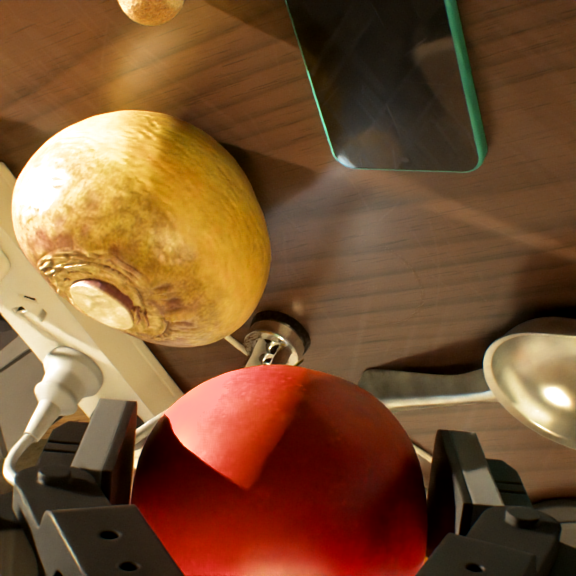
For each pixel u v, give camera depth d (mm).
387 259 664
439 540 226
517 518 196
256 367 239
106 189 582
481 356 689
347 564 216
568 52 535
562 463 726
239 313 612
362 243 663
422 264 657
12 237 722
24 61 664
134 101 654
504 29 539
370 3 544
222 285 592
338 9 552
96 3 617
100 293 598
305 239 677
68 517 173
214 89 627
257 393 228
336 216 656
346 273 684
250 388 229
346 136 602
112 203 581
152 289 591
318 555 215
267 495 215
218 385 234
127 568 163
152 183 580
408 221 639
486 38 546
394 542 222
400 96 573
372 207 642
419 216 634
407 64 559
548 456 727
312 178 644
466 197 613
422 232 641
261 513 215
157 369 802
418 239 645
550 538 193
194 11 597
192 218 580
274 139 635
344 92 583
